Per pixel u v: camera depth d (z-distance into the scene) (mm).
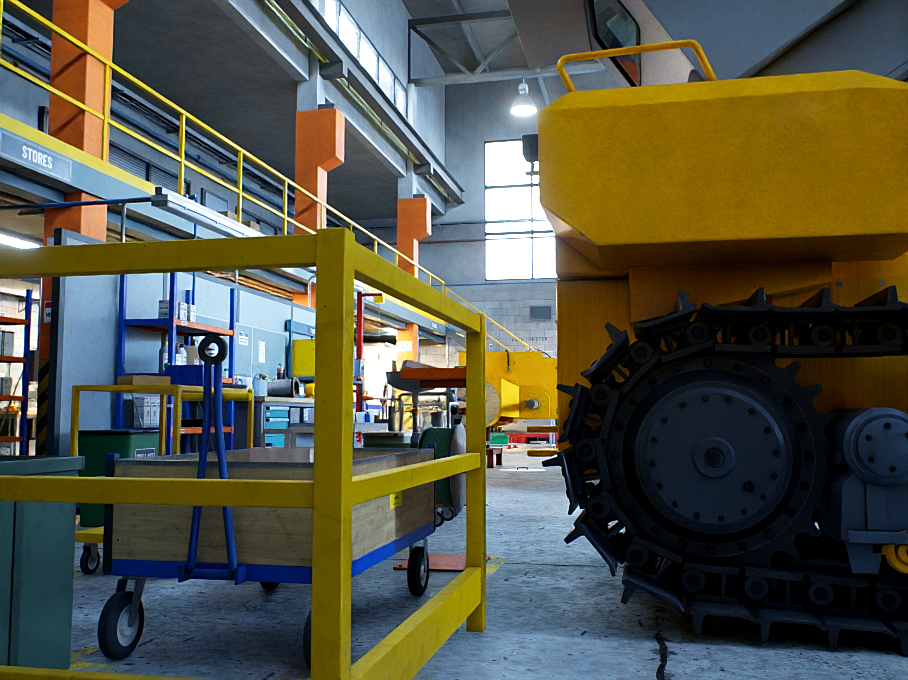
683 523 2962
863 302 3145
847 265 3430
